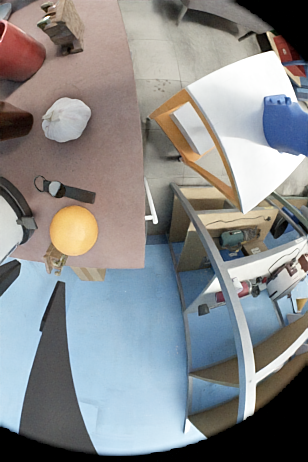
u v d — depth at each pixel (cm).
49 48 7.8
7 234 18.9
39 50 6.8
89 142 16.7
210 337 50.6
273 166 22.0
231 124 20.1
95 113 14.4
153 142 92.5
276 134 14.1
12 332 32.7
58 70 10.5
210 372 24.2
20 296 45.7
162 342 57.8
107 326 72.5
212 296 52.2
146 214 129.6
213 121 21.0
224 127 21.1
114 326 72.2
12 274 5.4
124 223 23.9
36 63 8.4
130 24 32.4
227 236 66.6
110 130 15.6
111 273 110.8
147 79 64.8
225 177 98.5
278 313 34.3
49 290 68.8
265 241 97.2
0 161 18.5
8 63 5.2
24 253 34.0
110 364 49.0
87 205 22.4
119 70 10.7
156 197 118.5
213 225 71.2
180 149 75.0
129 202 21.4
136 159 17.6
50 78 11.1
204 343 48.7
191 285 88.5
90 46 8.4
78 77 11.4
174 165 100.6
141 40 43.2
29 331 42.5
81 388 32.8
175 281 94.9
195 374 28.7
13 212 20.5
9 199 20.2
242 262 37.7
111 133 15.8
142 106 77.7
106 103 13.6
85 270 89.8
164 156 97.6
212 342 47.0
